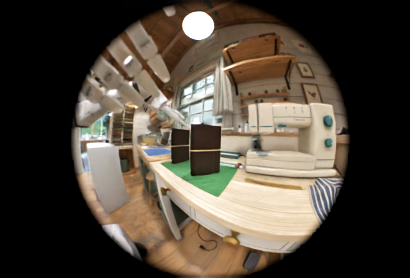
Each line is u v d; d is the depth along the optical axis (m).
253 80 0.579
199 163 0.232
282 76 0.408
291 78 0.366
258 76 0.510
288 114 0.190
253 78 0.552
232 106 0.656
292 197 0.089
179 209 0.458
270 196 0.116
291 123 0.187
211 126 0.244
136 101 0.052
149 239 0.225
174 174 0.229
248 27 0.440
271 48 0.337
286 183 0.143
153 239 0.241
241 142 0.600
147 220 0.400
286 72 0.345
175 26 0.617
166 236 0.312
